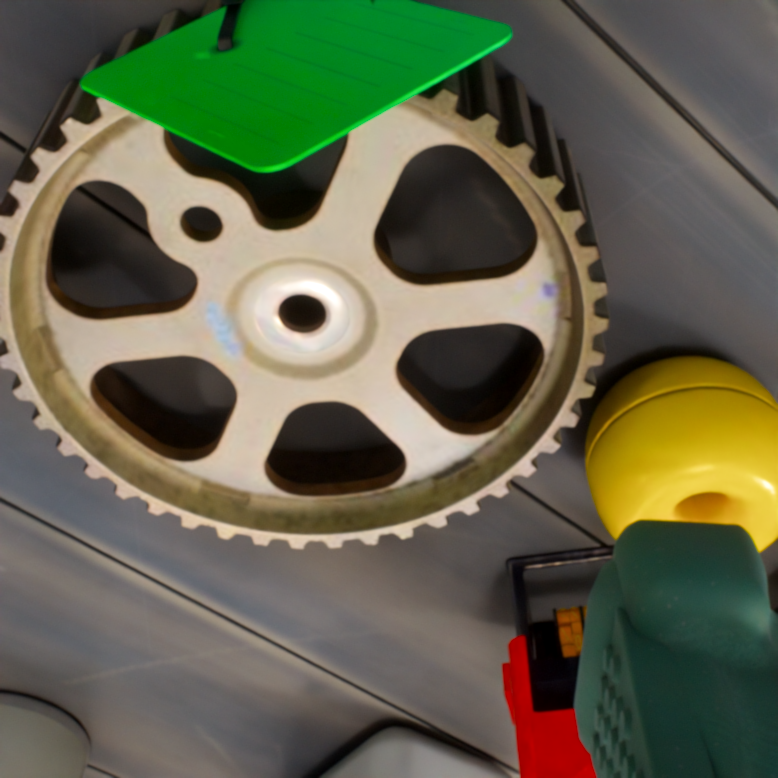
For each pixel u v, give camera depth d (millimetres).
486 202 254
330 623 352
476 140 218
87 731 393
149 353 253
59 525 325
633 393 268
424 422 266
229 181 227
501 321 246
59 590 343
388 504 281
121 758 404
